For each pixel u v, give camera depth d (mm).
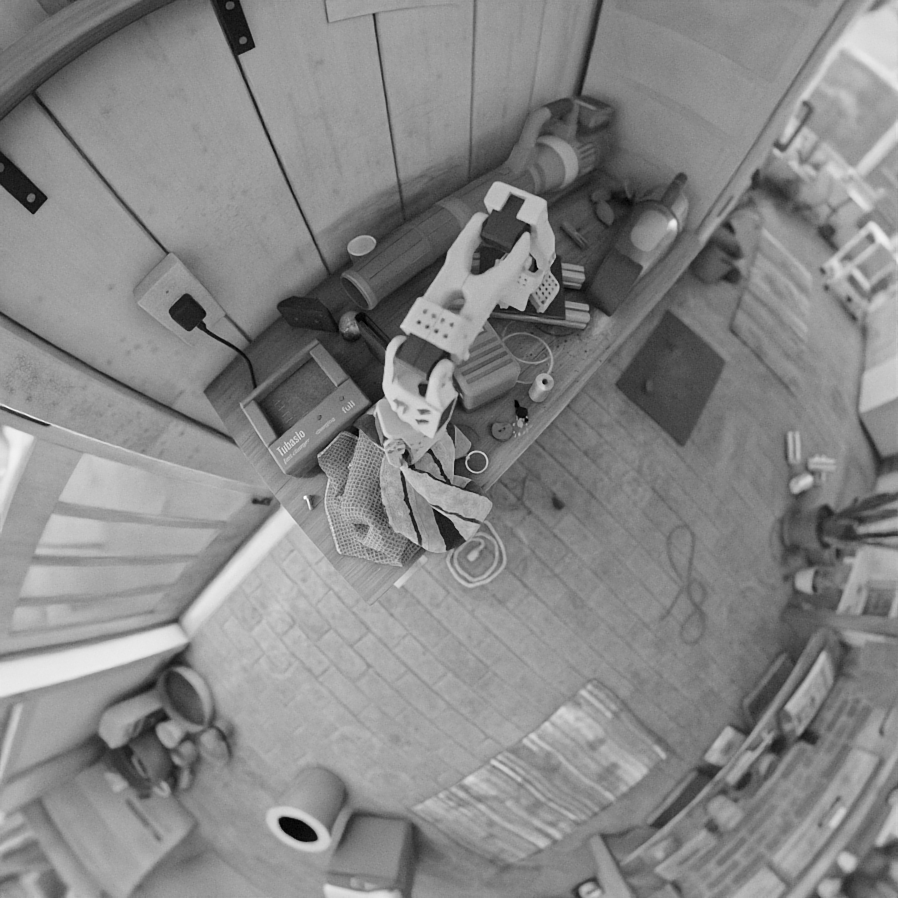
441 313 243
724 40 172
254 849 818
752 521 1195
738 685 1023
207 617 1128
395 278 433
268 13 119
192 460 541
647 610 1131
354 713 1056
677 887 519
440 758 1012
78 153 107
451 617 1145
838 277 1374
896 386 946
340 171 377
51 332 202
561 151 459
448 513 394
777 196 1859
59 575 455
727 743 915
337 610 1149
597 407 1316
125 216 202
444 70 312
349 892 489
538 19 267
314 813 717
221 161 245
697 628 1103
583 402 1321
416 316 246
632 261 440
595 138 476
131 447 396
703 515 1208
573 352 490
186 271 294
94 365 284
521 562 1188
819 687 725
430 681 1089
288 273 461
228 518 1008
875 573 917
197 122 184
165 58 98
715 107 306
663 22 211
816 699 707
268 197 333
